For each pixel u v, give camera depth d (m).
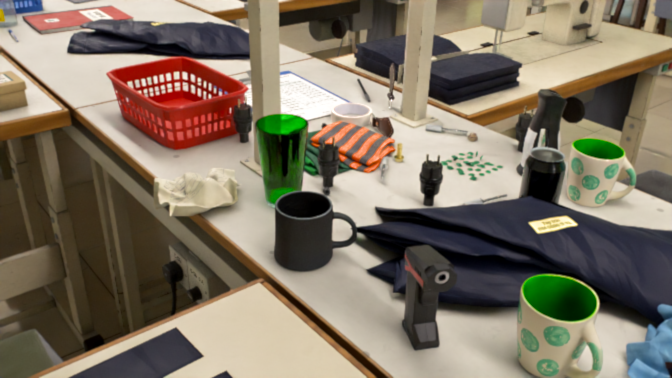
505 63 1.679
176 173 1.232
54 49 1.905
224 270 1.094
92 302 2.065
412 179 1.233
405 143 1.377
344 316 0.876
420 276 0.768
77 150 3.038
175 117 1.280
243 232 1.055
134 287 1.737
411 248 0.814
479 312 0.890
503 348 0.828
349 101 1.579
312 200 0.999
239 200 1.147
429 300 0.799
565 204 1.161
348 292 0.923
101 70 1.749
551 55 1.969
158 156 1.294
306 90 1.639
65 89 1.615
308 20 2.837
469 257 0.929
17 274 1.664
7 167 2.748
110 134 1.383
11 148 1.873
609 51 2.022
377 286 0.937
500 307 0.901
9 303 2.050
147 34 1.877
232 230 1.060
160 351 0.807
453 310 0.893
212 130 1.352
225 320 0.864
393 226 0.995
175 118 1.281
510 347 0.830
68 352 1.865
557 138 1.217
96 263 2.250
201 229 1.172
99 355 0.801
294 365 0.793
